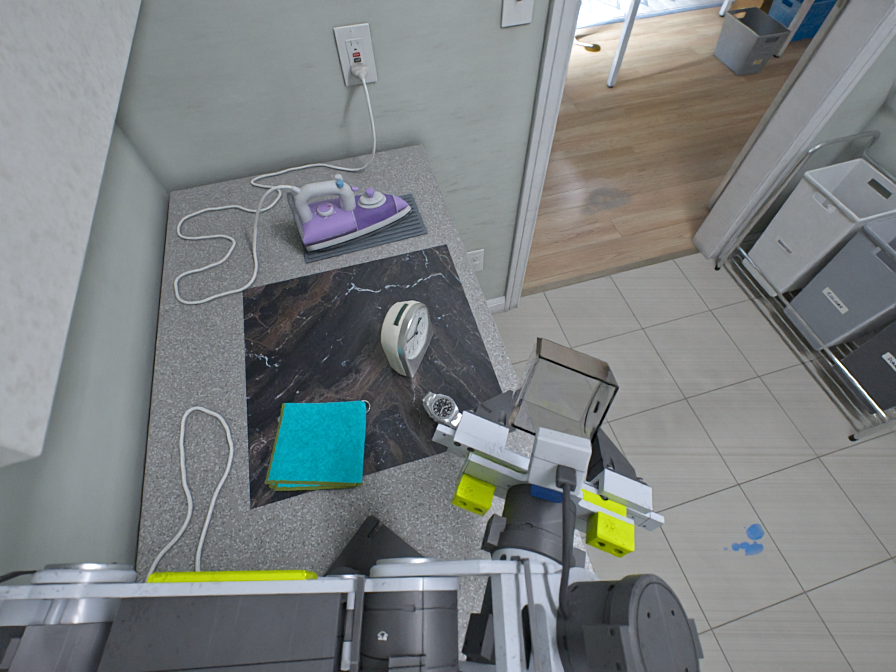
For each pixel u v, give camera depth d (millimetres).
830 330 1600
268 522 621
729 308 1900
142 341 769
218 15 772
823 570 1366
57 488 519
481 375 741
